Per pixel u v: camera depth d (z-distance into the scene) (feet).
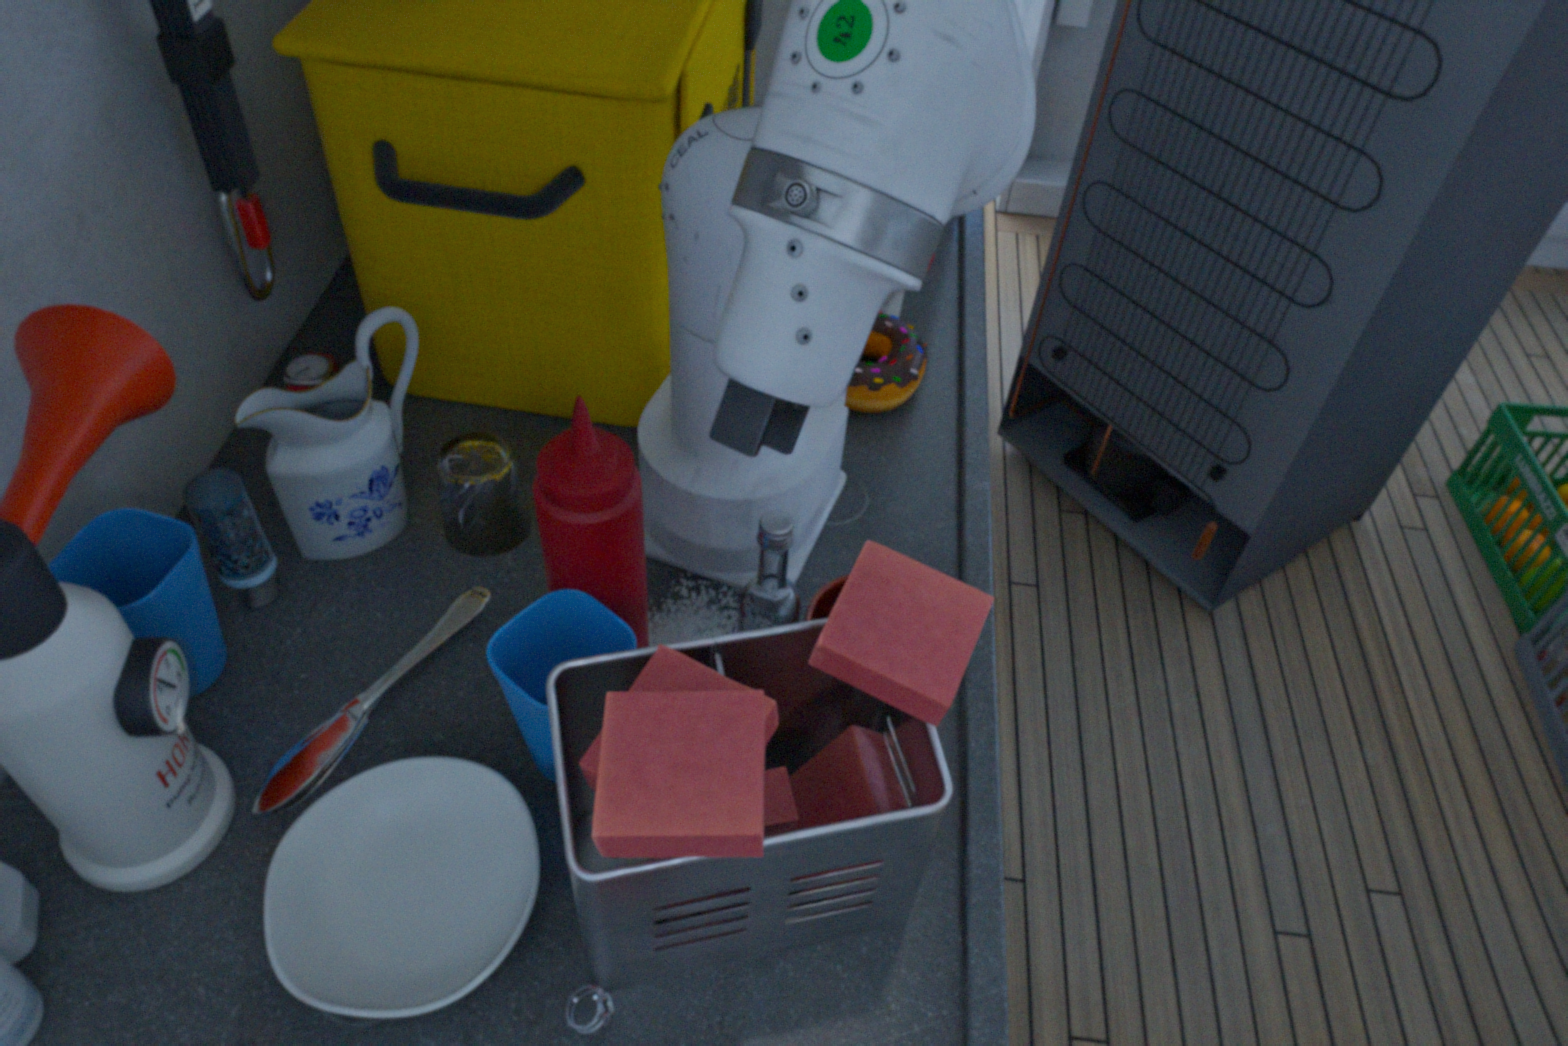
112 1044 1.687
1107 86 5.388
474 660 2.197
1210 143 5.046
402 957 1.770
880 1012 1.785
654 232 2.302
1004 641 6.131
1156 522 6.653
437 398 2.700
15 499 1.542
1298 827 5.463
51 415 1.636
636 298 2.397
